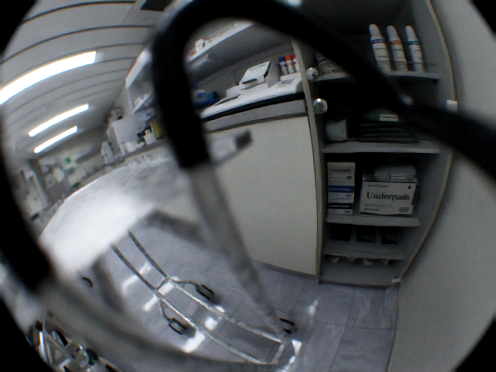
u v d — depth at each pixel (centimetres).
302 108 39.7
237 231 12.0
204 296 75.7
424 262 34.8
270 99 51.3
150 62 6.1
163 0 57.9
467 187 16.8
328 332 47.6
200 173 9.1
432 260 29.3
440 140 5.3
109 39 67.1
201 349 48.6
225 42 57.0
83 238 7.6
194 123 8.2
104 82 133.1
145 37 97.2
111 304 6.2
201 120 8.7
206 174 9.4
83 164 269.3
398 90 9.4
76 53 49.9
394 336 28.1
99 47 68.2
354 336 40.0
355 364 25.9
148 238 152.6
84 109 157.7
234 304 75.8
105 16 39.1
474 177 13.7
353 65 9.0
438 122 5.1
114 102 223.5
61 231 9.6
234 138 16.7
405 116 9.6
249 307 72.6
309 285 77.1
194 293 85.8
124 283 92.0
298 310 64.5
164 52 6.1
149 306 74.0
